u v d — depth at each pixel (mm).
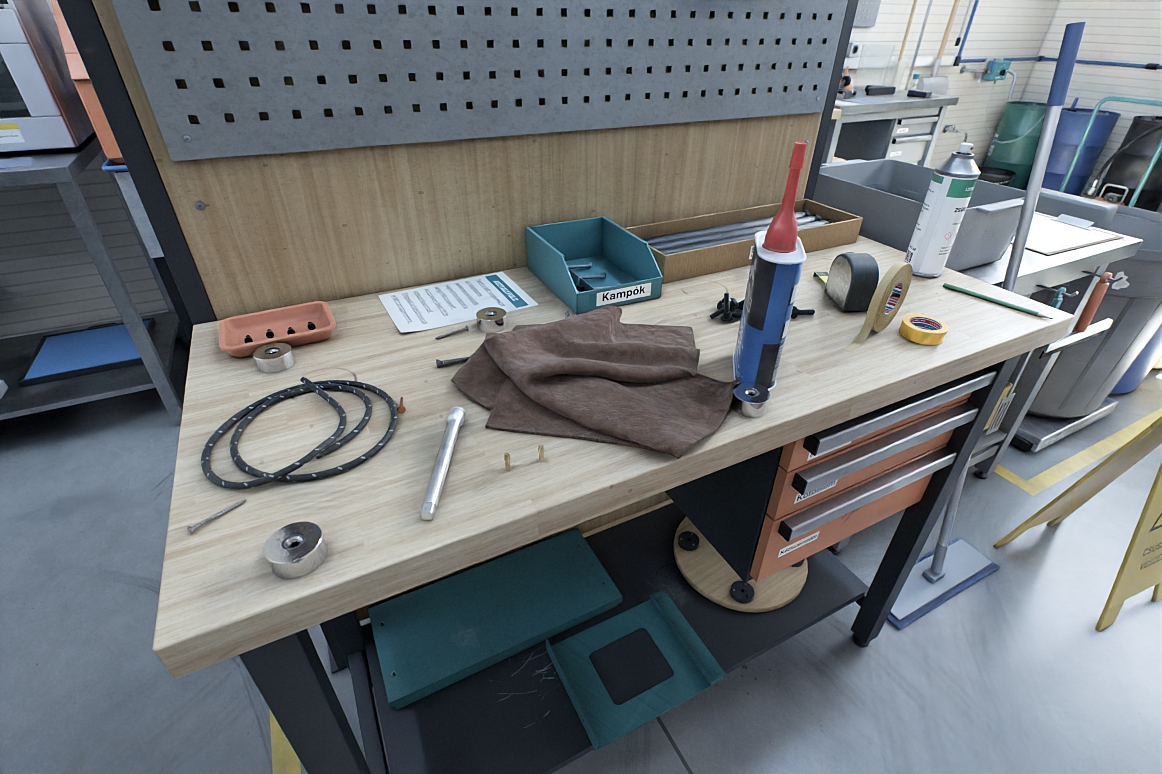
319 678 547
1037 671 1329
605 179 993
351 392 663
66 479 1806
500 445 591
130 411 2110
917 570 1543
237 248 782
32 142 1629
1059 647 1380
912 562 1201
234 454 562
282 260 816
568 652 1167
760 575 940
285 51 686
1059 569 1576
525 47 809
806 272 1000
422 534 490
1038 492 1828
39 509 1699
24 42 1526
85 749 1157
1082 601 1490
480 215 920
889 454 888
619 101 915
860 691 1283
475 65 791
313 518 503
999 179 4262
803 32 1010
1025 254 1322
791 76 1045
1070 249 1347
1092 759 1173
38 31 1626
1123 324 1768
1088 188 3798
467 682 1115
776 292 611
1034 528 1700
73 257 2262
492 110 831
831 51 1059
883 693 1280
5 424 2034
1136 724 1232
